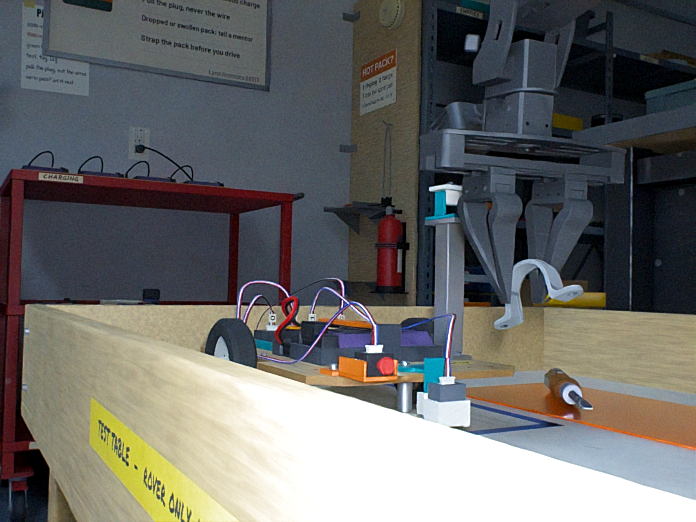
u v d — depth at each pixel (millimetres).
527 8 486
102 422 364
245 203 2295
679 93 1057
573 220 494
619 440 587
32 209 2336
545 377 838
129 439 311
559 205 515
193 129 2604
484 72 508
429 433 135
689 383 868
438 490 118
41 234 2348
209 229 2628
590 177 509
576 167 501
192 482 231
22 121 2325
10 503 1831
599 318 992
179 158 2577
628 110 3752
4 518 1906
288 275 2220
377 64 2755
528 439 583
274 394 180
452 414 527
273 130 2759
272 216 2751
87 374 408
